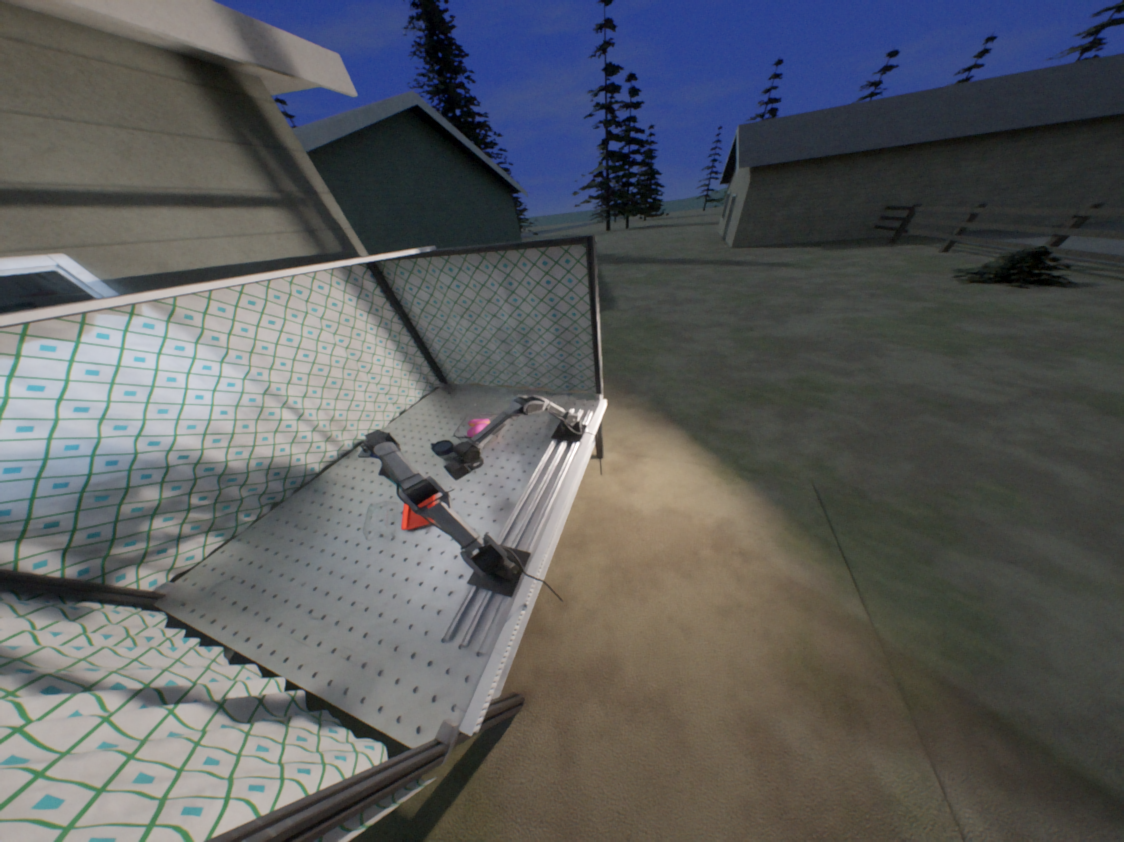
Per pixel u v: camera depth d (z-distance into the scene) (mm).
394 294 1435
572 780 882
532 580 803
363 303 1350
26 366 647
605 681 1062
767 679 1026
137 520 827
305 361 1156
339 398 1304
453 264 1244
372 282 1367
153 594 842
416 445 1368
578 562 1439
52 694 417
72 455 716
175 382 853
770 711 961
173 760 373
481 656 669
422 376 1738
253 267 1011
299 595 827
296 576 876
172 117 809
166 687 490
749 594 1252
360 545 945
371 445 819
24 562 678
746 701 986
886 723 917
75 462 719
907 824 769
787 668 1045
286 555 940
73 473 717
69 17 649
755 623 1164
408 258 1229
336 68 954
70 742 350
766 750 895
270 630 758
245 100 930
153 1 631
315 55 899
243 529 1039
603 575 1375
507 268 1196
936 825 764
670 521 1579
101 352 732
